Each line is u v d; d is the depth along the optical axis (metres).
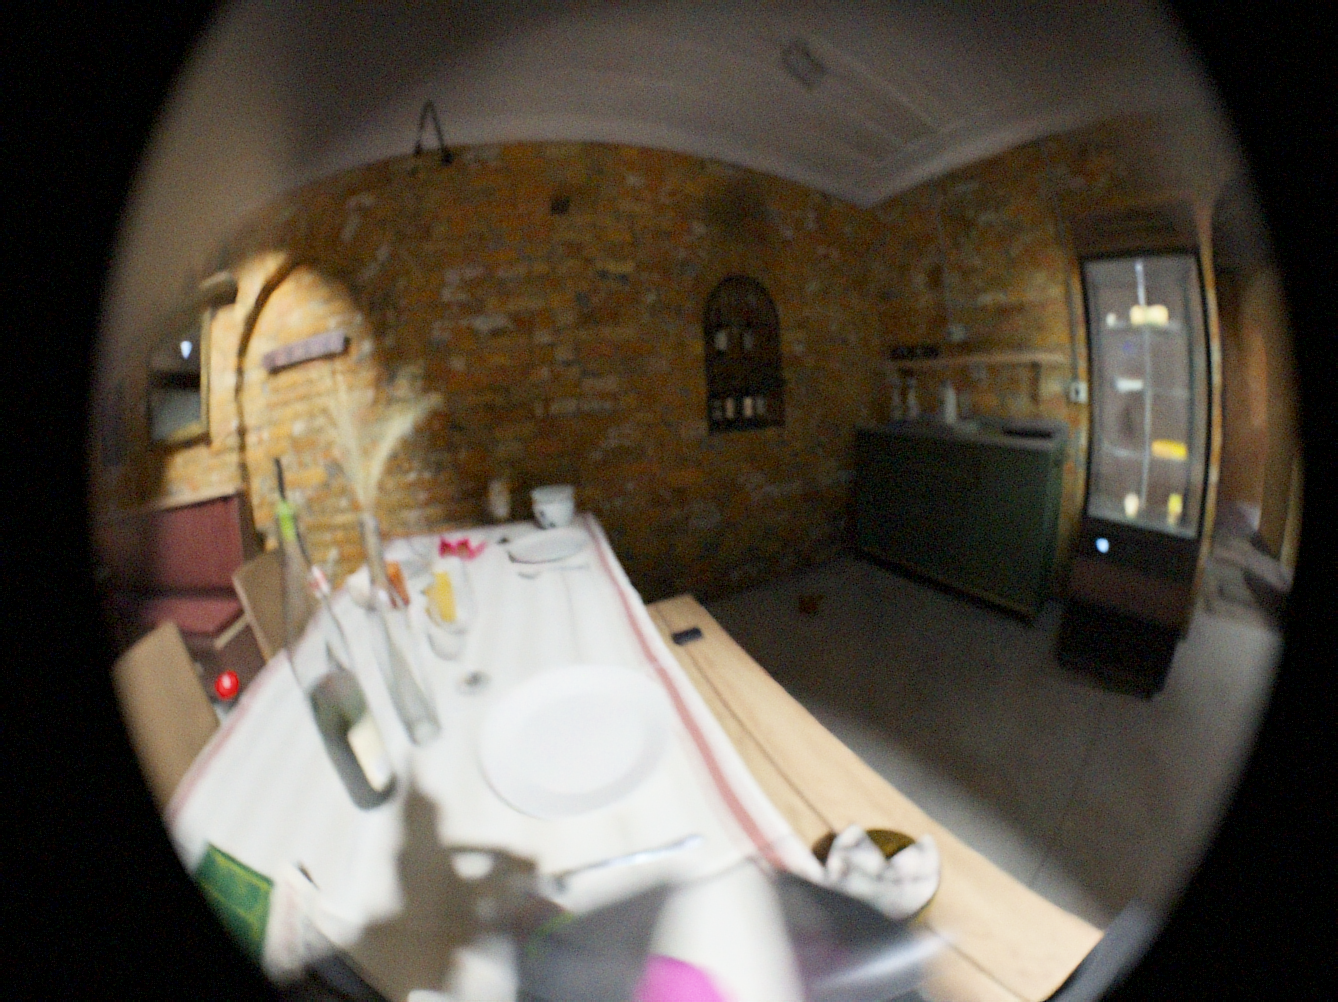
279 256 1.112
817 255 2.628
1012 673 1.214
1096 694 0.827
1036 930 0.157
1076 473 1.474
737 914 0.210
